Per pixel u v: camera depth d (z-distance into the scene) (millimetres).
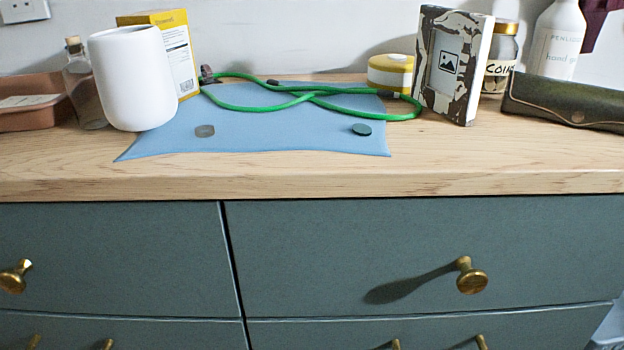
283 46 537
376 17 515
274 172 301
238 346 443
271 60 548
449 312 422
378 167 306
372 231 343
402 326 425
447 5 506
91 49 322
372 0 502
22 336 440
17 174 304
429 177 304
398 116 387
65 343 445
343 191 310
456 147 338
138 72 335
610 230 350
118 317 416
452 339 444
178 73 432
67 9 493
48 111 377
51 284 381
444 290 391
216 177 301
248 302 396
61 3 488
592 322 439
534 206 331
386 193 312
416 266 370
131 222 333
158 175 300
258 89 486
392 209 329
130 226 336
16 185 301
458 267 364
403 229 342
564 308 420
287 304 399
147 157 326
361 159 318
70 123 404
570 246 361
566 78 468
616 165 309
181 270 368
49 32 510
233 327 421
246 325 440
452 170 302
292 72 559
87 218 330
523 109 401
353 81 517
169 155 329
